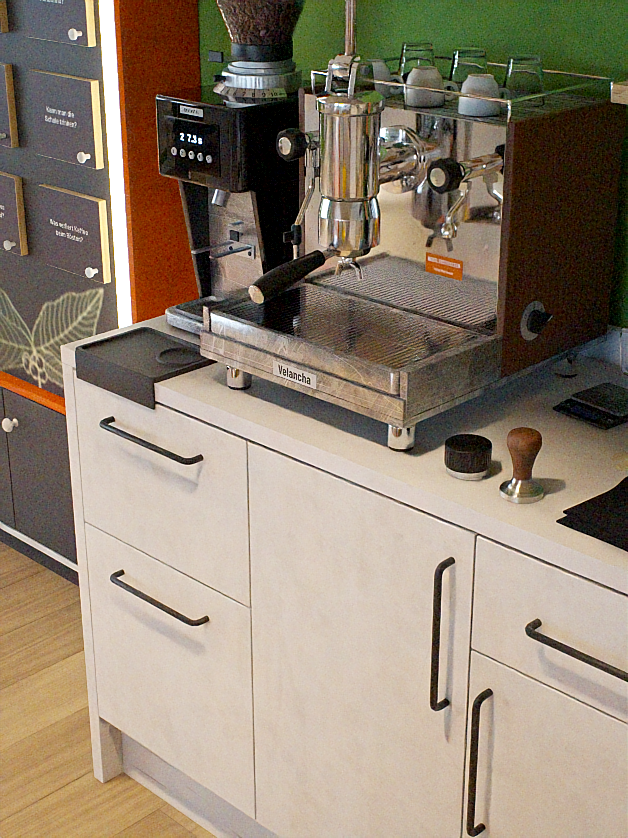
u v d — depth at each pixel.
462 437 1.893
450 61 2.367
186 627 2.342
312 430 2.032
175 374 2.233
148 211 2.820
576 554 1.690
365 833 2.150
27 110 2.996
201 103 2.234
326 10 2.533
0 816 2.615
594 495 1.830
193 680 2.373
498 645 1.829
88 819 2.606
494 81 1.996
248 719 2.288
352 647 2.045
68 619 3.268
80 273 2.994
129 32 2.666
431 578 1.884
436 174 1.900
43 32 2.844
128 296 2.876
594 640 1.709
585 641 1.720
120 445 2.328
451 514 1.822
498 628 1.820
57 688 3.005
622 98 1.922
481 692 1.858
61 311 3.124
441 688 1.932
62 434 3.208
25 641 3.180
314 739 2.175
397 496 1.885
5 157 3.108
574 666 1.744
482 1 2.286
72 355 2.354
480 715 1.891
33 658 3.114
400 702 2.003
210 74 2.802
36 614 3.290
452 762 1.959
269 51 2.277
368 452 1.959
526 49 2.252
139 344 2.363
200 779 2.446
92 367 2.311
